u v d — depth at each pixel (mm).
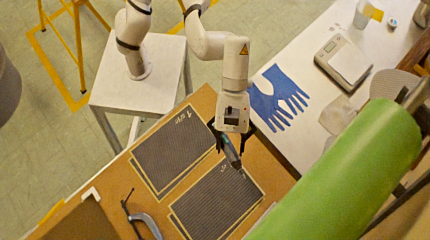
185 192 1277
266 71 1502
